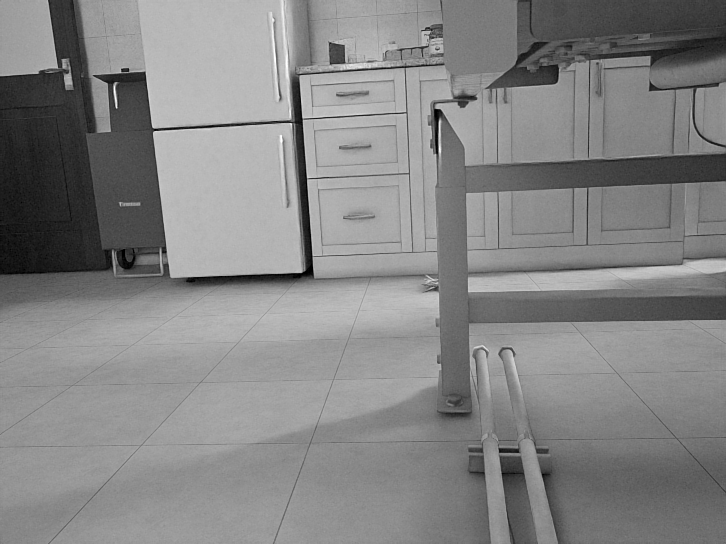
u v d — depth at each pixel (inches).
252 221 103.37
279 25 96.71
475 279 99.15
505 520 31.60
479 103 99.28
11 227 128.64
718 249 105.84
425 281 99.78
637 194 100.09
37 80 121.62
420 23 118.92
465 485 38.36
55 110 122.92
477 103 99.31
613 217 101.13
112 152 113.98
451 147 45.13
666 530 32.84
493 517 31.76
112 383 60.28
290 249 103.79
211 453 44.51
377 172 102.52
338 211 104.68
